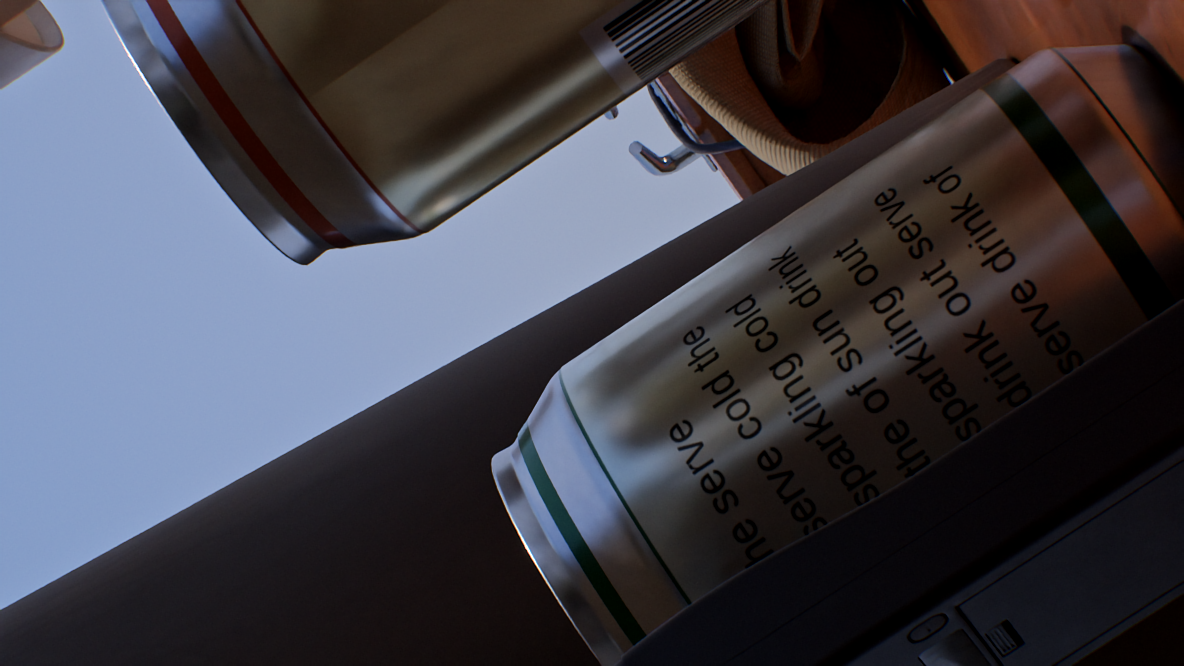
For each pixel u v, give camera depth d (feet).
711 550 1.471
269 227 1.353
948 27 2.659
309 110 1.304
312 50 1.296
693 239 2.205
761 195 2.230
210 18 1.303
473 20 1.299
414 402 2.176
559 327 2.170
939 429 1.461
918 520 1.286
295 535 2.083
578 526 1.494
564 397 1.530
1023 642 1.343
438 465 2.081
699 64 2.865
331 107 1.304
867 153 2.184
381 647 2.003
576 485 1.497
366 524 2.065
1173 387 1.268
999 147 1.483
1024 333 1.454
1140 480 1.267
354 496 2.091
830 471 1.464
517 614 1.997
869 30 3.002
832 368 1.467
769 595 1.297
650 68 1.364
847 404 1.463
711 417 1.477
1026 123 1.485
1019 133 1.483
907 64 2.886
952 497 1.284
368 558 2.043
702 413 1.480
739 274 1.523
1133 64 1.502
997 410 1.460
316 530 2.079
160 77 1.319
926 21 2.876
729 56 2.873
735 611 1.300
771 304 1.493
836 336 1.470
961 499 1.282
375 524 2.062
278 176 1.330
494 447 2.074
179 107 1.319
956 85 2.238
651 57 1.354
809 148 2.854
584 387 1.524
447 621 2.002
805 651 1.280
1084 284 1.450
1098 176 1.456
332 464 2.142
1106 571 1.322
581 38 1.320
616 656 1.501
